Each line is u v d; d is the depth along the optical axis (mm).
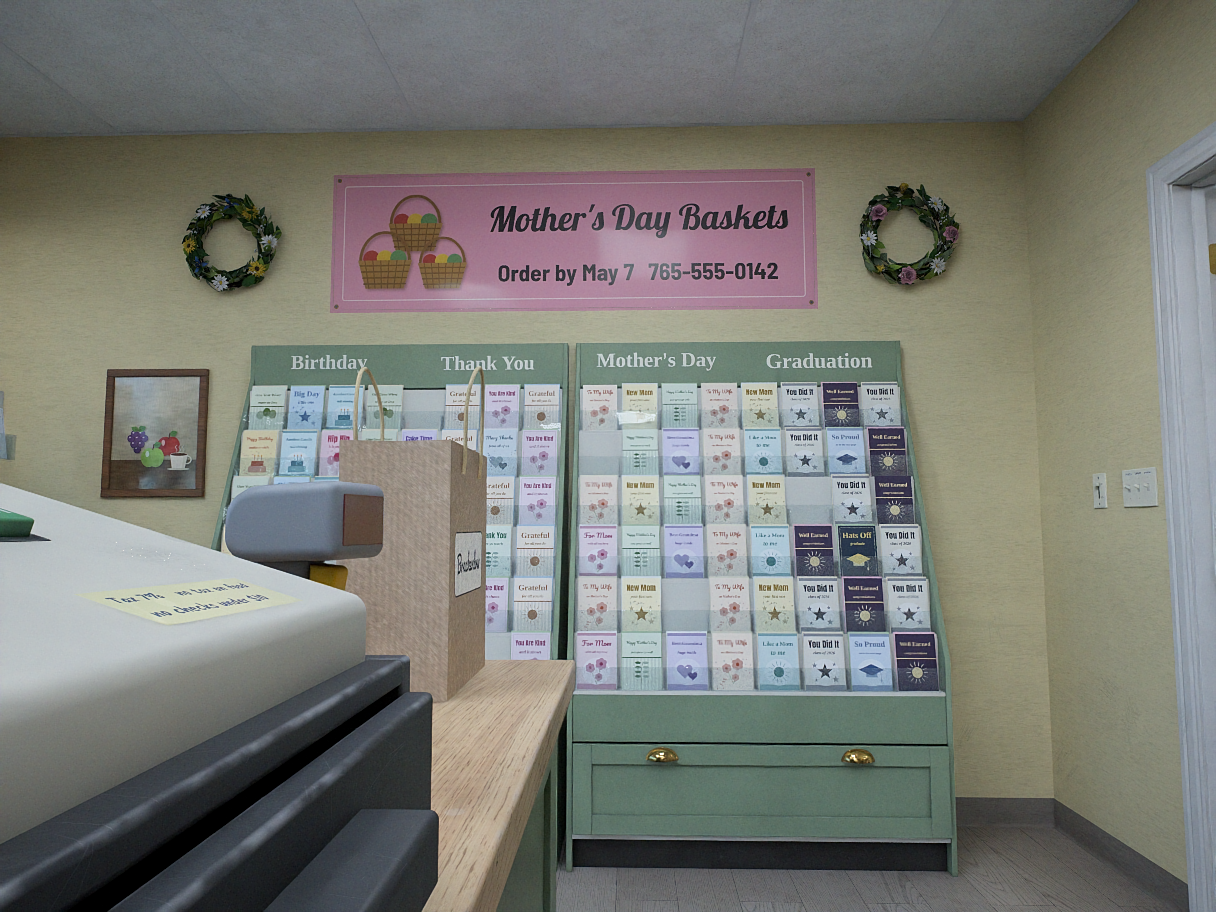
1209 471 2238
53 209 3286
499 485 2906
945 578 3053
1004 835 2883
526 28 2602
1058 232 2930
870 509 2847
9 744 159
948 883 2496
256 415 3067
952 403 3108
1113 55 2592
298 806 222
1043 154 3034
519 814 512
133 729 199
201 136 3293
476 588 928
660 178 3215
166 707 213
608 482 2900
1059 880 2517
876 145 3204
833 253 3172
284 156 3275
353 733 296
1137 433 2476
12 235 3282
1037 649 3021
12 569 246
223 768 211
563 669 951
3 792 157
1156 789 2392
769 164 3211
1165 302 2321
